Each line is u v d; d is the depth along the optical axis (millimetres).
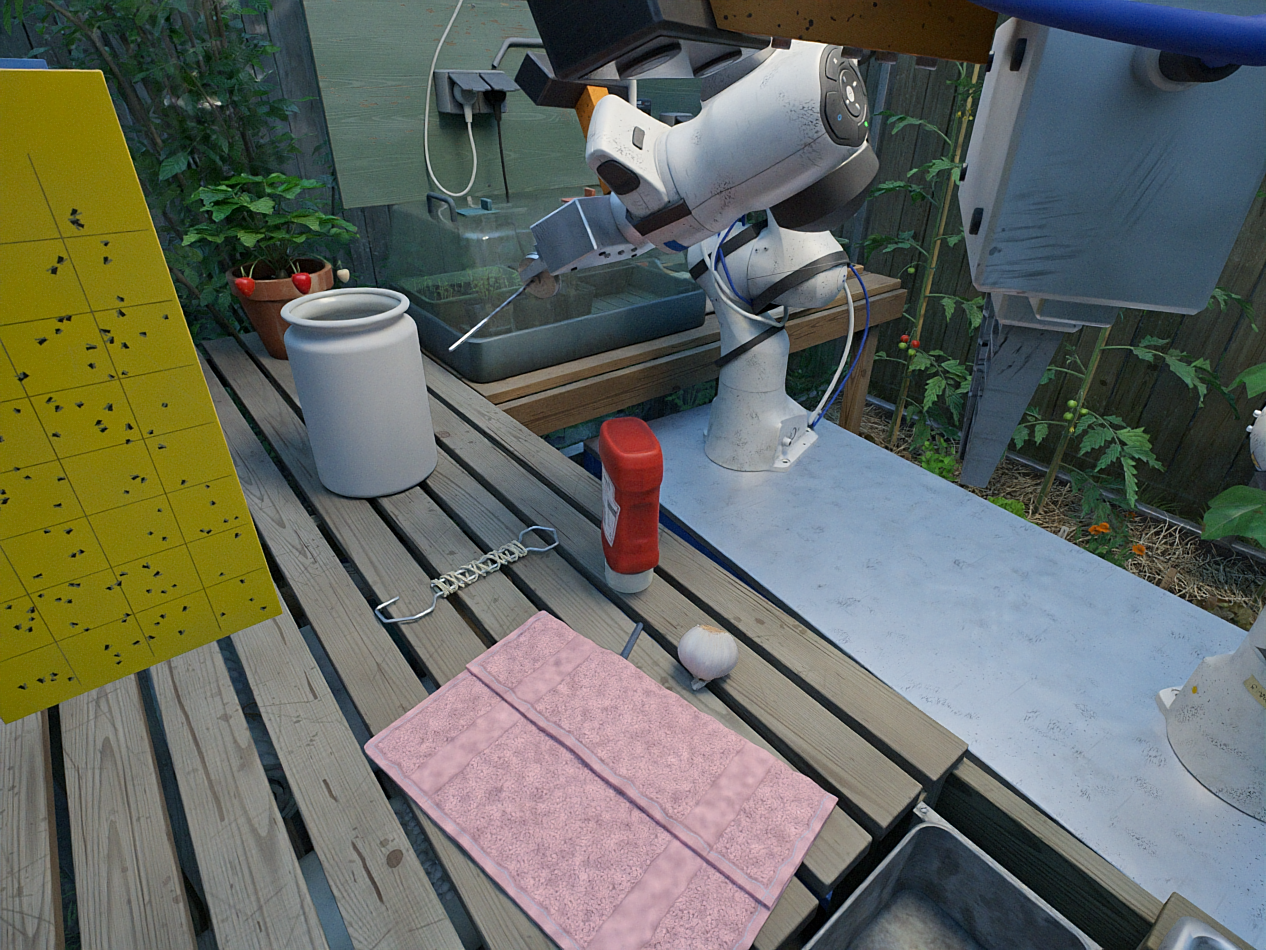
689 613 648
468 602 655
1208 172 124
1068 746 696
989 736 704
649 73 201
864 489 1116
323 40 1183
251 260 1573
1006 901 444
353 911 416
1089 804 641
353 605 649
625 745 511
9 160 200
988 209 147
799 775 493
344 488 795
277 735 523
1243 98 118
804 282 972
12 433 226
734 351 1078
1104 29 99
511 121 1450
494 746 512
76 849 445
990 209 143
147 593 275
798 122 457
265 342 1155
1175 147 124
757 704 557
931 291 2507
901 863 474
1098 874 463
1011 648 813
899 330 2655
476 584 678
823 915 1162
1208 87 119
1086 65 123
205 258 1552
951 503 1085
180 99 1359
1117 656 806
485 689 559
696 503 1069
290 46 2612
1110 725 720
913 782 499
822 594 890
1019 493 2109
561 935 403
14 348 218
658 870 436
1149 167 127
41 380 226
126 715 536
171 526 270
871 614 859
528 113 1467
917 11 174
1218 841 612
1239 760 636
